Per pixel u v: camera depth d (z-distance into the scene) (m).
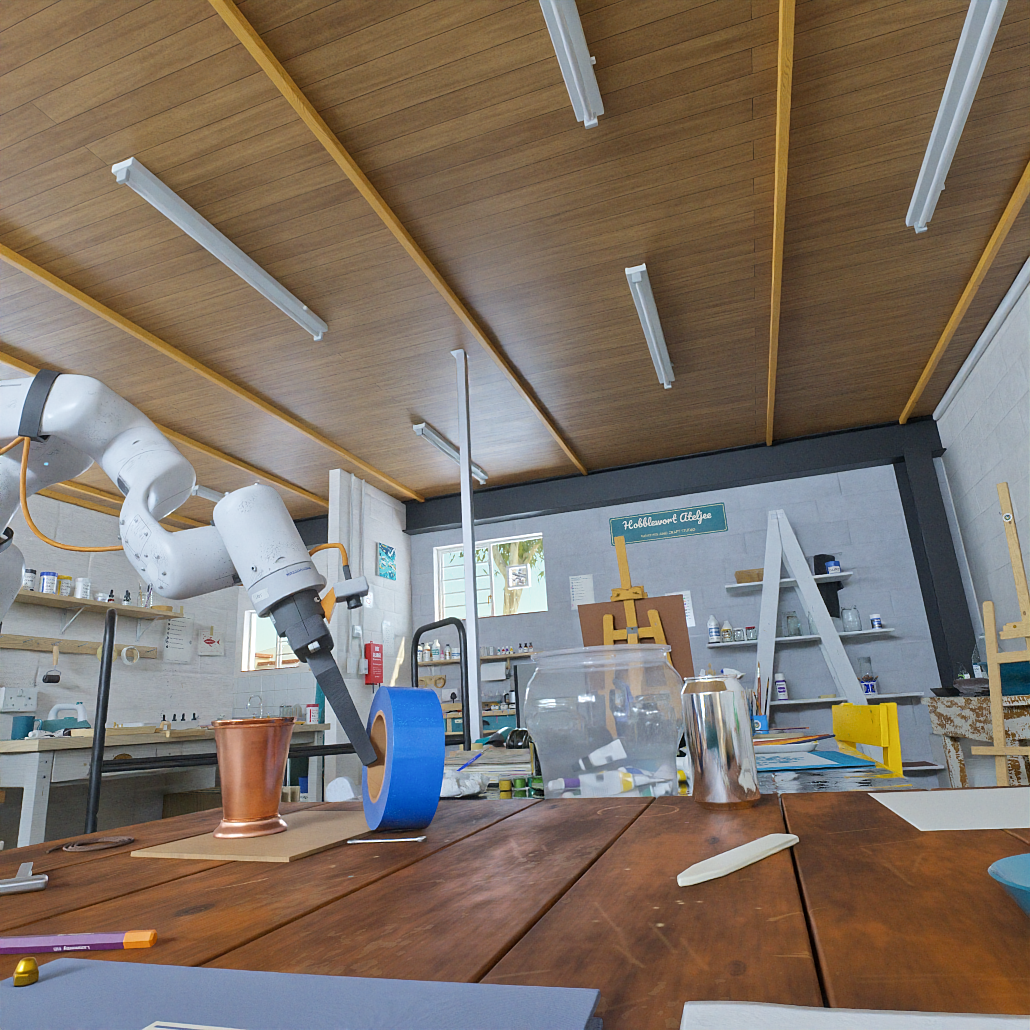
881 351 4.197
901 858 0.420
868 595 5.228
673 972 0.268
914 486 4.934
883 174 2.736
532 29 2.067
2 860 0.583
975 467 4.603
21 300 3.199
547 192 2.742
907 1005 0.225
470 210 2.817
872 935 0.292
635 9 2.022
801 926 0.310
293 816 0.752
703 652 5.523
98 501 6.068
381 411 4.627
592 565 6.008
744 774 0.647
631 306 3.573
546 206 2.819
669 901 0.364
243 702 6.826
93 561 3.423
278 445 5.087
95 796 1.882
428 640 6.343
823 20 2.082
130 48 2.038
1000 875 0.297
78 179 2.518
